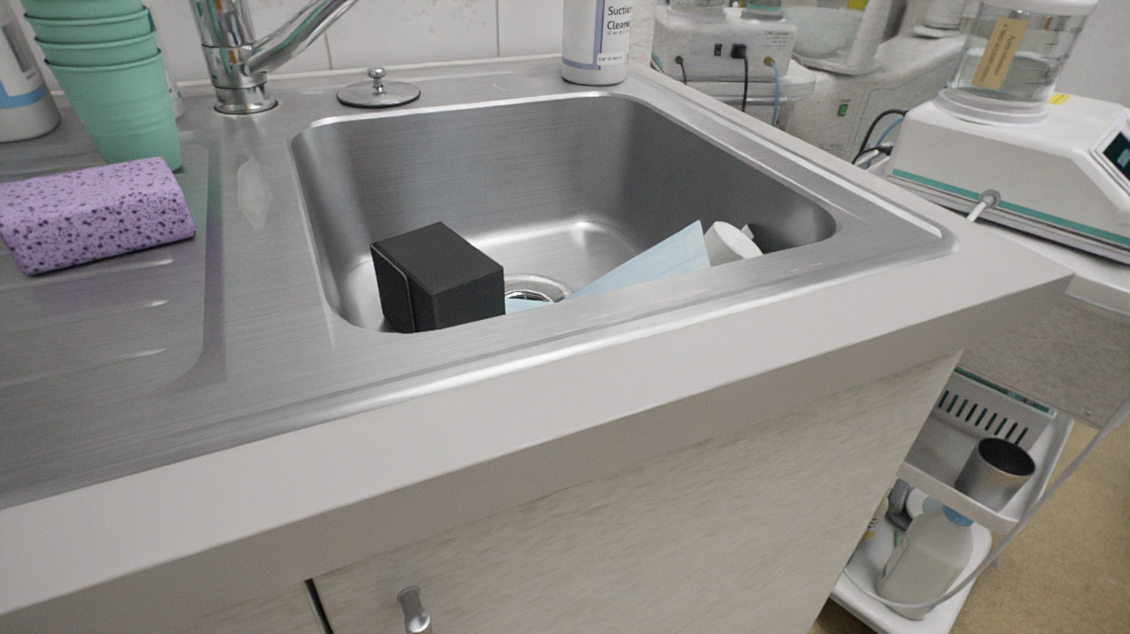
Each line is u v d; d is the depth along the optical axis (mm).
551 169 684
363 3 662
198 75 636
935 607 1032
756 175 507
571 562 378
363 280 622
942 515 920
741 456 393
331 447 246
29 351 294
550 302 600
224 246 369
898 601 1007
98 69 396
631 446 281
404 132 597
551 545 357
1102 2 1191
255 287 334
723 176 544
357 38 678
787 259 378
